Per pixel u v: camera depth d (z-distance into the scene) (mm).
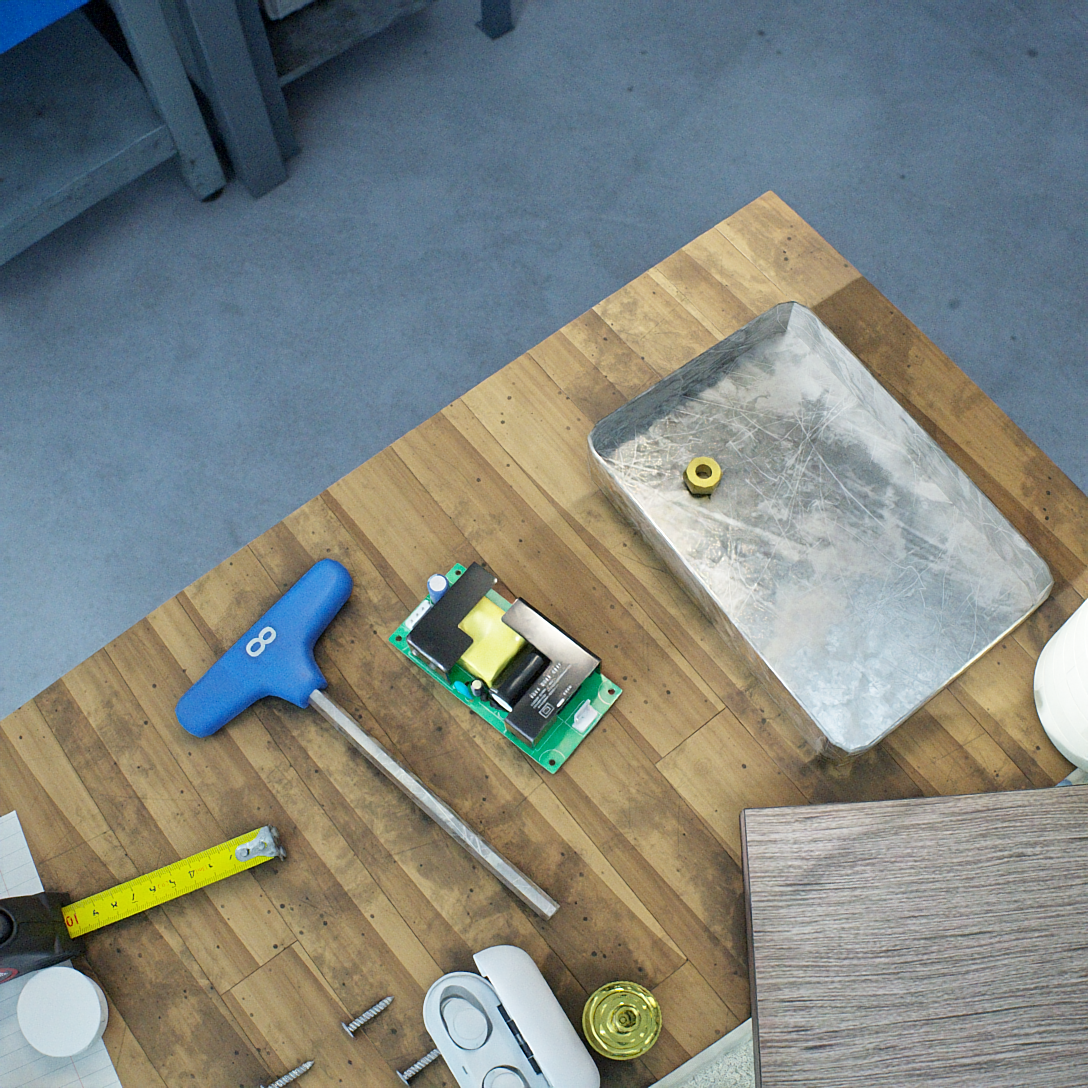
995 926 500
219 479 1582
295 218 1750
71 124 1601
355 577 598
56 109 1614
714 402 629
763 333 635
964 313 1655
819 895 510
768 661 544
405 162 1785
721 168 1765
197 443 1605
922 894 508
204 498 1572
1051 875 507
